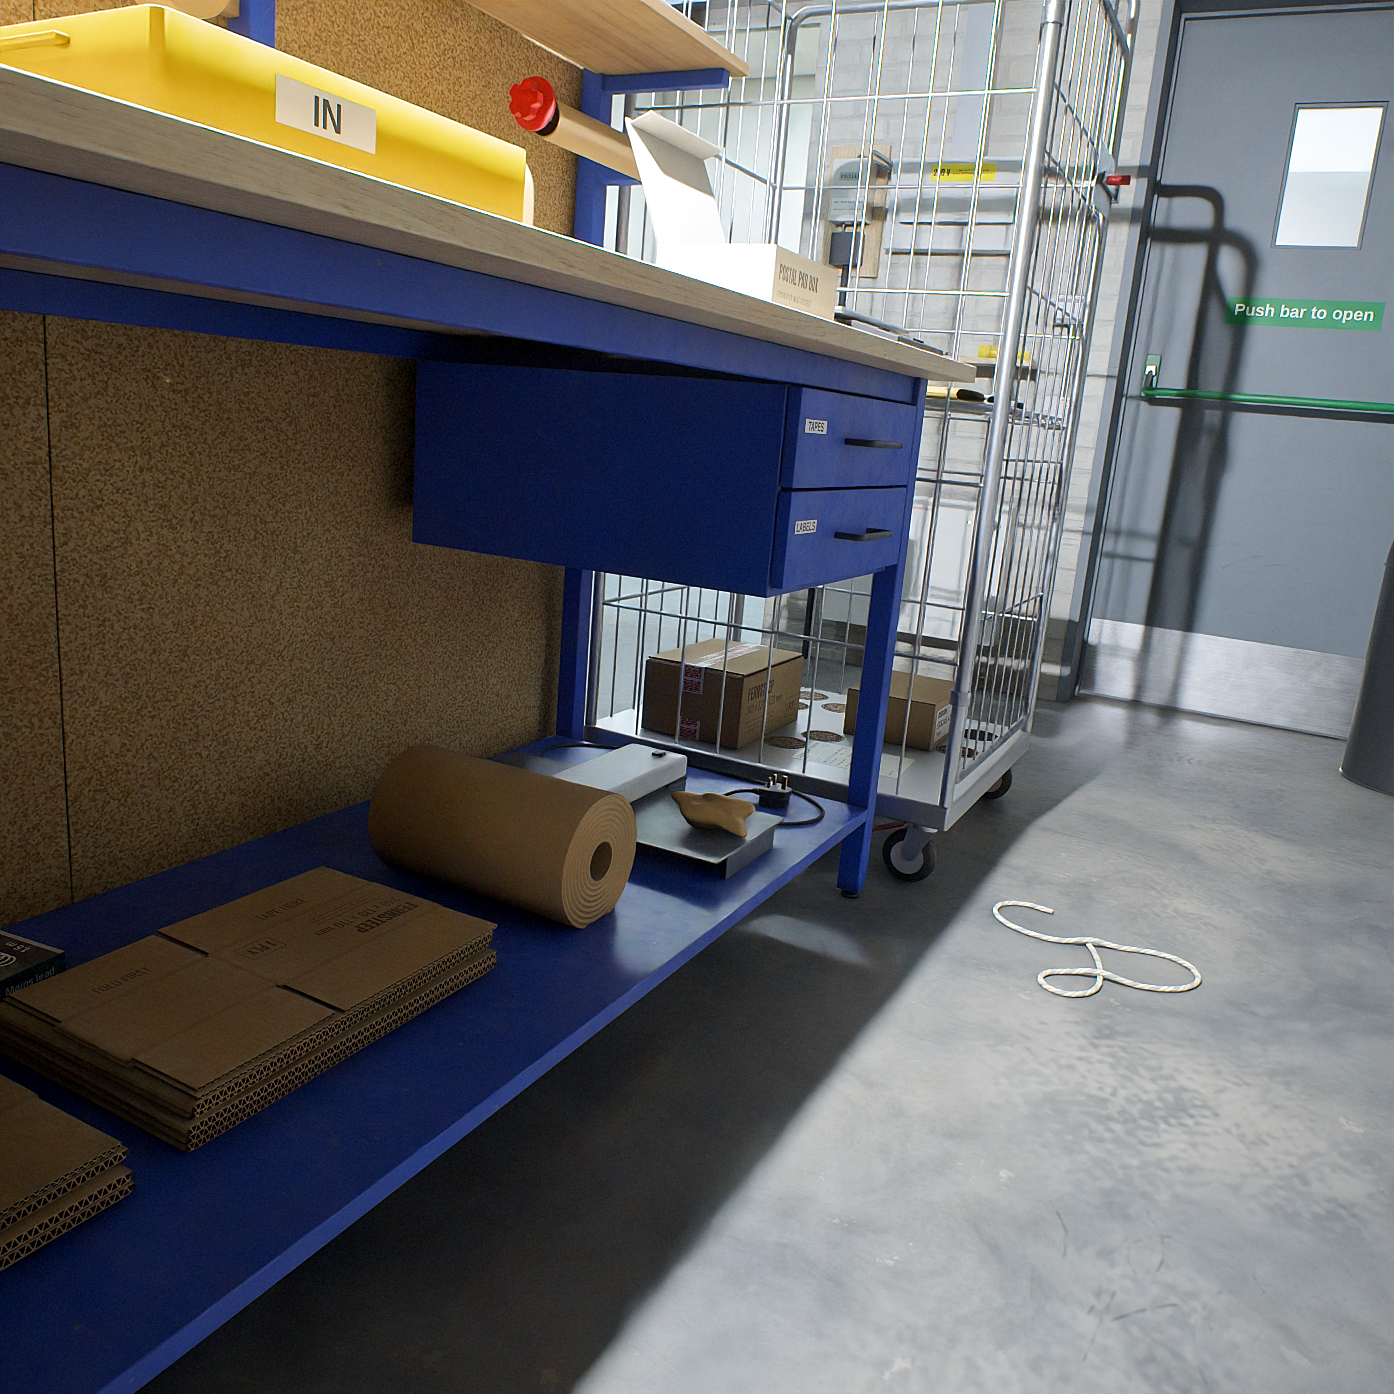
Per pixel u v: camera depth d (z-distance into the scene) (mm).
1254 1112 1412
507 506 1590
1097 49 3262
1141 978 1755
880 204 3613
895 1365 979
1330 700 3437
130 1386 712
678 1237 1114
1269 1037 1603
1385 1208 1242
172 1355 740
